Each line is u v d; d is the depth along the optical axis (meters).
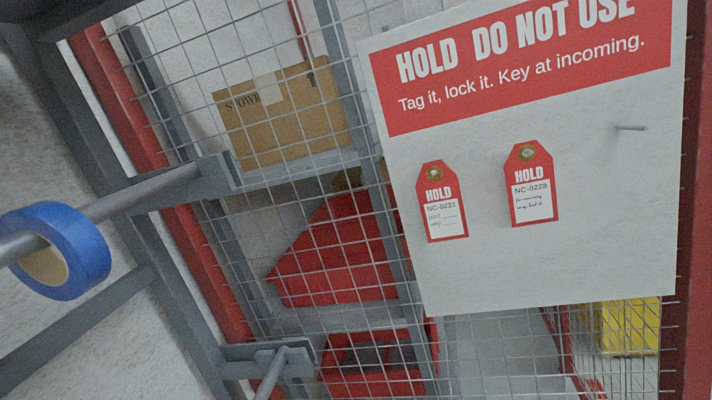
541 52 0.404
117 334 0.521
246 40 1.090
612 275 0.495
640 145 0.422
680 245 0.485
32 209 0.262
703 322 0.500
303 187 1.294
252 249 0.900
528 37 0.401
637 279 0.490
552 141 0.441
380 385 0.925
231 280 0.797
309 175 0.612
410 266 0.843
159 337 0.589
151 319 0.581
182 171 0.430
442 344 1.066
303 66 0.630
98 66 0.534
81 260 0.266
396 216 0.945
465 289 0.555
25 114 0.461
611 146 0.429
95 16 0.416
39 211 0.262
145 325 0.568
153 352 0.572
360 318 0.735
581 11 0.381
